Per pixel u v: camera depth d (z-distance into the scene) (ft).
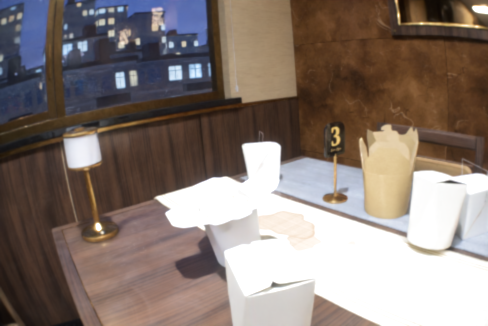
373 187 2.194
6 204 3.256
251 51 5.378
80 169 2.040
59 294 3.861
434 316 1.190
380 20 4.407
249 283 1.030
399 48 4.302
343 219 2.296
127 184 4.397
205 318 1.408
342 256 1.834
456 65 3.641
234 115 5.331
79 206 3.988
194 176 5.056
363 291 1.492
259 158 3.049
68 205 3.884
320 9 5.229
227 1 4.912
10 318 3.227
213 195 1.914
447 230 1.625
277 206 2.628
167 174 4.765
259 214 2.508
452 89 3.797
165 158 4.705
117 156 4.245
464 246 1.678
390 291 1.453
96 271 1.793
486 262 1.453
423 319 1.194
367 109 5.035
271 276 1.034
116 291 1.605
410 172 2.288
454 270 1.487
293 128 6.200
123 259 1.944
